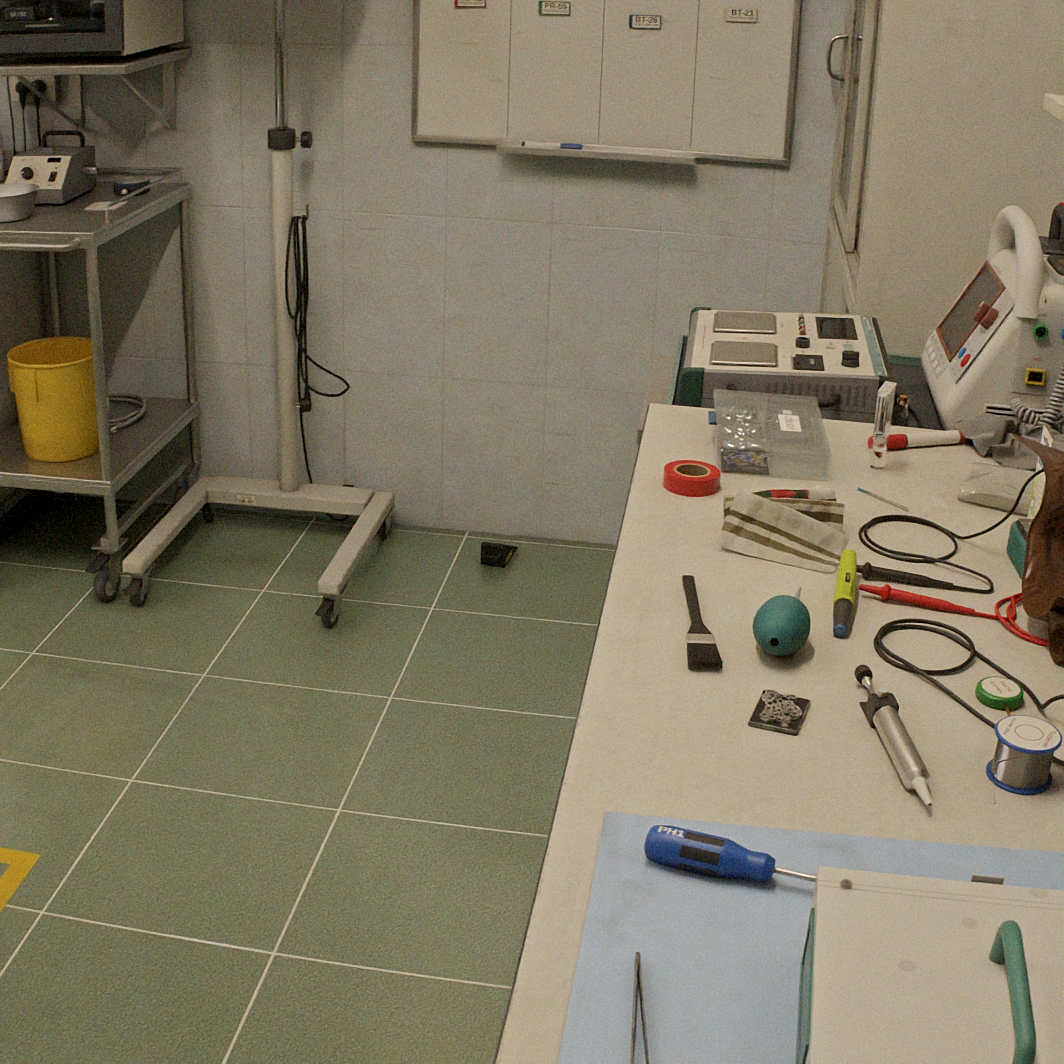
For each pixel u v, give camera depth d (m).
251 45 3.192
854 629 1.281
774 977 0.855
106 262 3.475
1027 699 1.172
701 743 1.103
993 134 2.135
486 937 2.221
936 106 2.132
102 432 3.034
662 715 1.139
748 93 3.053
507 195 3.255
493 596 3.303
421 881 2.345
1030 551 1.307
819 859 0.966
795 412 1.705
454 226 3.305
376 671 2.974
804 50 3.010
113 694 2.845
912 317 2.281
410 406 3.512
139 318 3.525
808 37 2.997
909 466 1.657
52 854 2.355
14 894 2.250
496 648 3.080
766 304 3.267
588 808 1.020
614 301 3.322
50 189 3.082
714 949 0.879
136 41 2.920
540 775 2.645
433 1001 2.081
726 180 3.161
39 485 3.114
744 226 3.199
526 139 3.175
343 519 3.616
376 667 2.989
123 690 2.862
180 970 2.112
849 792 1.044
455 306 3.387
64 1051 1.933
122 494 3.744
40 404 3.107
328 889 2.315
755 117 3.073
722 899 0.925
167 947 2.159
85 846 2.384
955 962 0.757
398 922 2.246
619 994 0.839
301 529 3.606
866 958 0.761
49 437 3.147
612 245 3.267
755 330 2.091
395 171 3.271
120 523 3.233
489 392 3.465
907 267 2.248
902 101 2.138
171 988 2.074
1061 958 0.757
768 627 1.199
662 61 3.053
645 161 3.172
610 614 1.295
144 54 3.073
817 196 3.143
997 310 1.869
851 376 1.900
